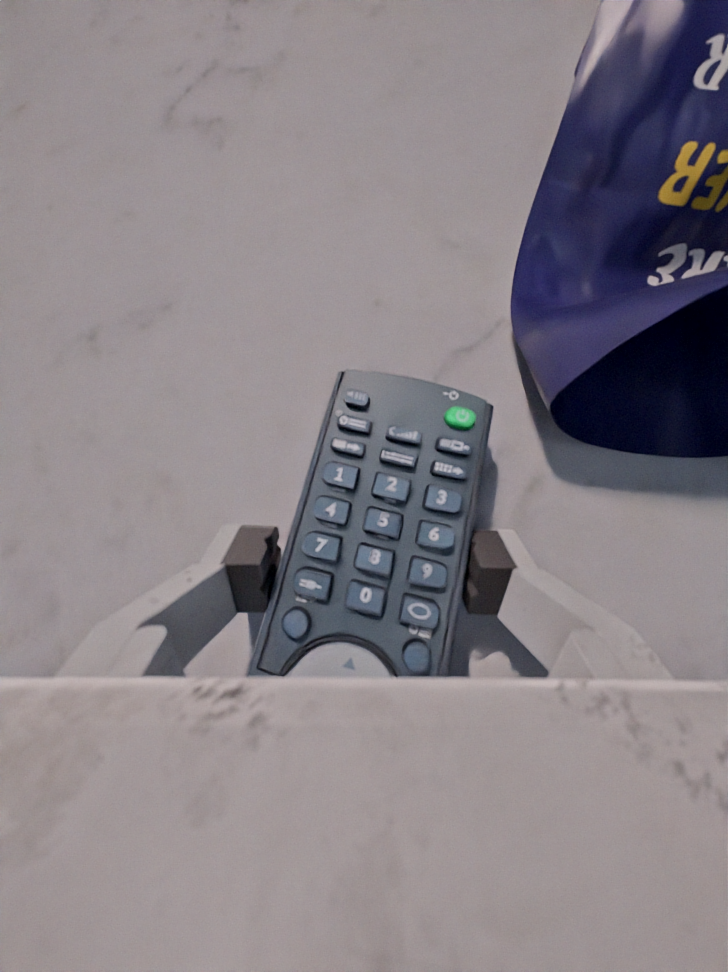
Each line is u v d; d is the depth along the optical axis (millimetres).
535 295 117
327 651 82
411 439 89
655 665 59
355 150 133
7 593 108
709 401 109
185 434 115
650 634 100
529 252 118
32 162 136
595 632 65
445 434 91
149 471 113
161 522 110
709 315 115
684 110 93
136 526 110
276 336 120
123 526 110
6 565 109
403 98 136
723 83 89
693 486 107
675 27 87
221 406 116
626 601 102
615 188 104
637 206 104
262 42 143
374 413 93
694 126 94
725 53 87
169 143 136
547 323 100
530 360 99
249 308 122
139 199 132
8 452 116
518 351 116
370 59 140
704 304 116
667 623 100
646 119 95
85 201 132
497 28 141
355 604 83
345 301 122
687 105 92
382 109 136
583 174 104
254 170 132
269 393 117
